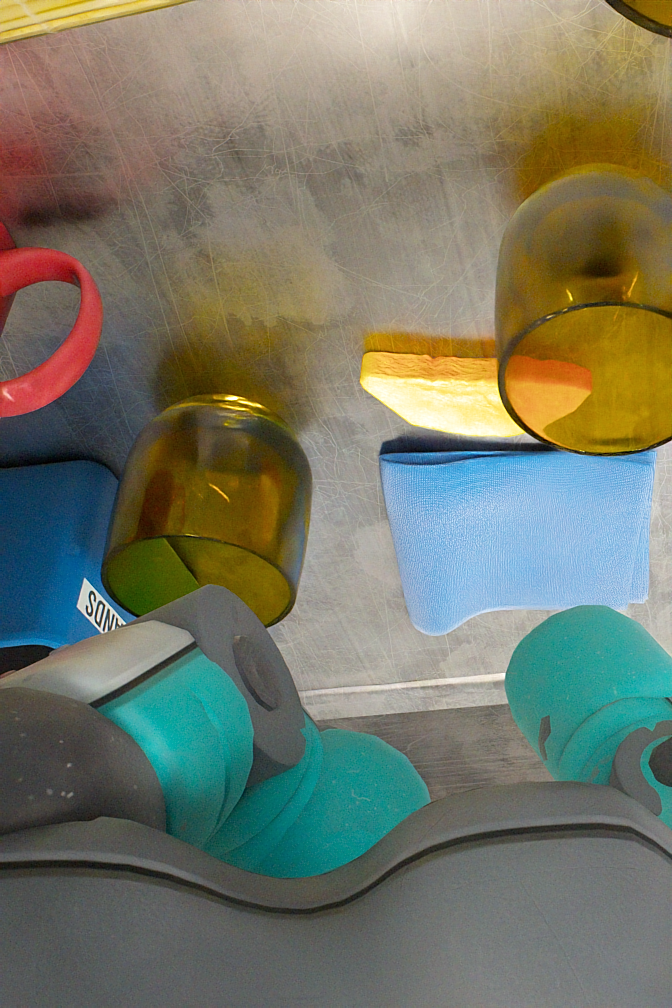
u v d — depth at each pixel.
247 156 0.406
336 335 0.478
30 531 0.503
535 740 0.181
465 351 0.492
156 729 0.101
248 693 0.125
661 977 0.084
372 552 0.606
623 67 0.389
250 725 0.121
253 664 0.130
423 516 0.557
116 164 0.405
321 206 0.426
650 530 0.608
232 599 0.134
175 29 0.366
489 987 0.080
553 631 0.184
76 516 0.508
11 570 0.492
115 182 0.411
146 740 0.100
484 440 0.540
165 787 0.100
